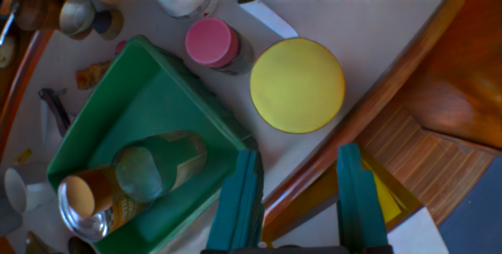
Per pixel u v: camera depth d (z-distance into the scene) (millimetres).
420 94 807
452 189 1087
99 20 321
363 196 117
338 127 288
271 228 1118
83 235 269
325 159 280
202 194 347
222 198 132
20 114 420
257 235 137
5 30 296
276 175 332
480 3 265
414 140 1114
